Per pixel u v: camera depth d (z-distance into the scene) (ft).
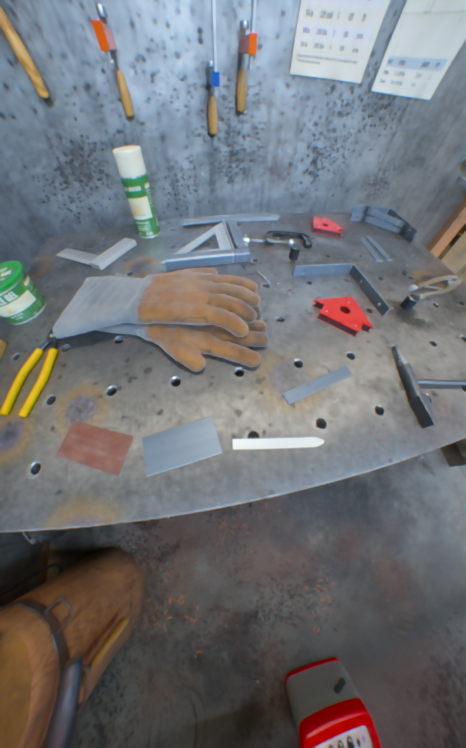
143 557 2.734
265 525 2.985
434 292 1.364
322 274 1.484
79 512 0.709
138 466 0.806
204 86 1.308
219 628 2.310
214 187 2.018
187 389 0.987
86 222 2.055
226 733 1.818
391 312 1.292
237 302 1.013
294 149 1.793
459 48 1.275
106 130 1.436
